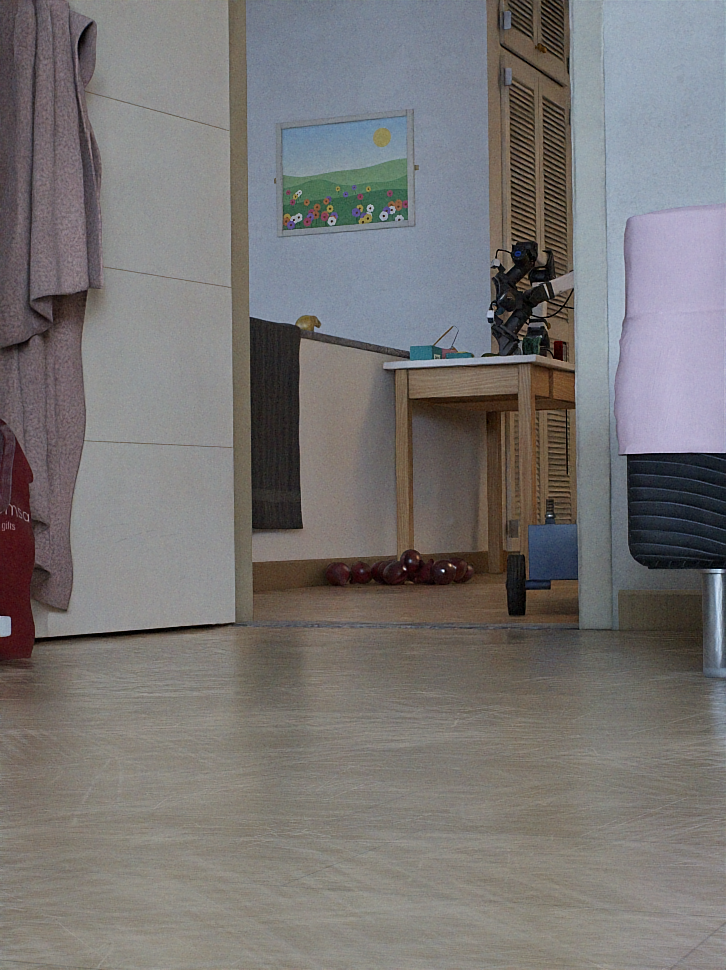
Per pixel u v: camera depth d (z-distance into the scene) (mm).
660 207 3278
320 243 7849
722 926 867
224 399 3569
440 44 7648
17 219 2965
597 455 3305
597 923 877
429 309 7651
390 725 1765
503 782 1363
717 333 2230
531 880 986
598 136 3312
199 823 1191
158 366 3409
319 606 4460
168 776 1420
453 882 983
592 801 1264
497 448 7289
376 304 7744
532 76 8013
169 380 3434
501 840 1112
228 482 3573
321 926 879
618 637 3089
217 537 3541
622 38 3310
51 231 2972
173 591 3430
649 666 2453
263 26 7969
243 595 3703
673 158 3271
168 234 3441
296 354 5870
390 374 6603
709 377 2234
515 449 7761
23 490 2767
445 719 1813
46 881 1001
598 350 3307
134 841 1126
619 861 1038
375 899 941
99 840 1131
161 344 3418
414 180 7679
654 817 1192
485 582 6181
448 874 1006
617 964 795
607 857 1051
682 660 2553
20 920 901
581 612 3314
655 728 1710
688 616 3236
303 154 7879
